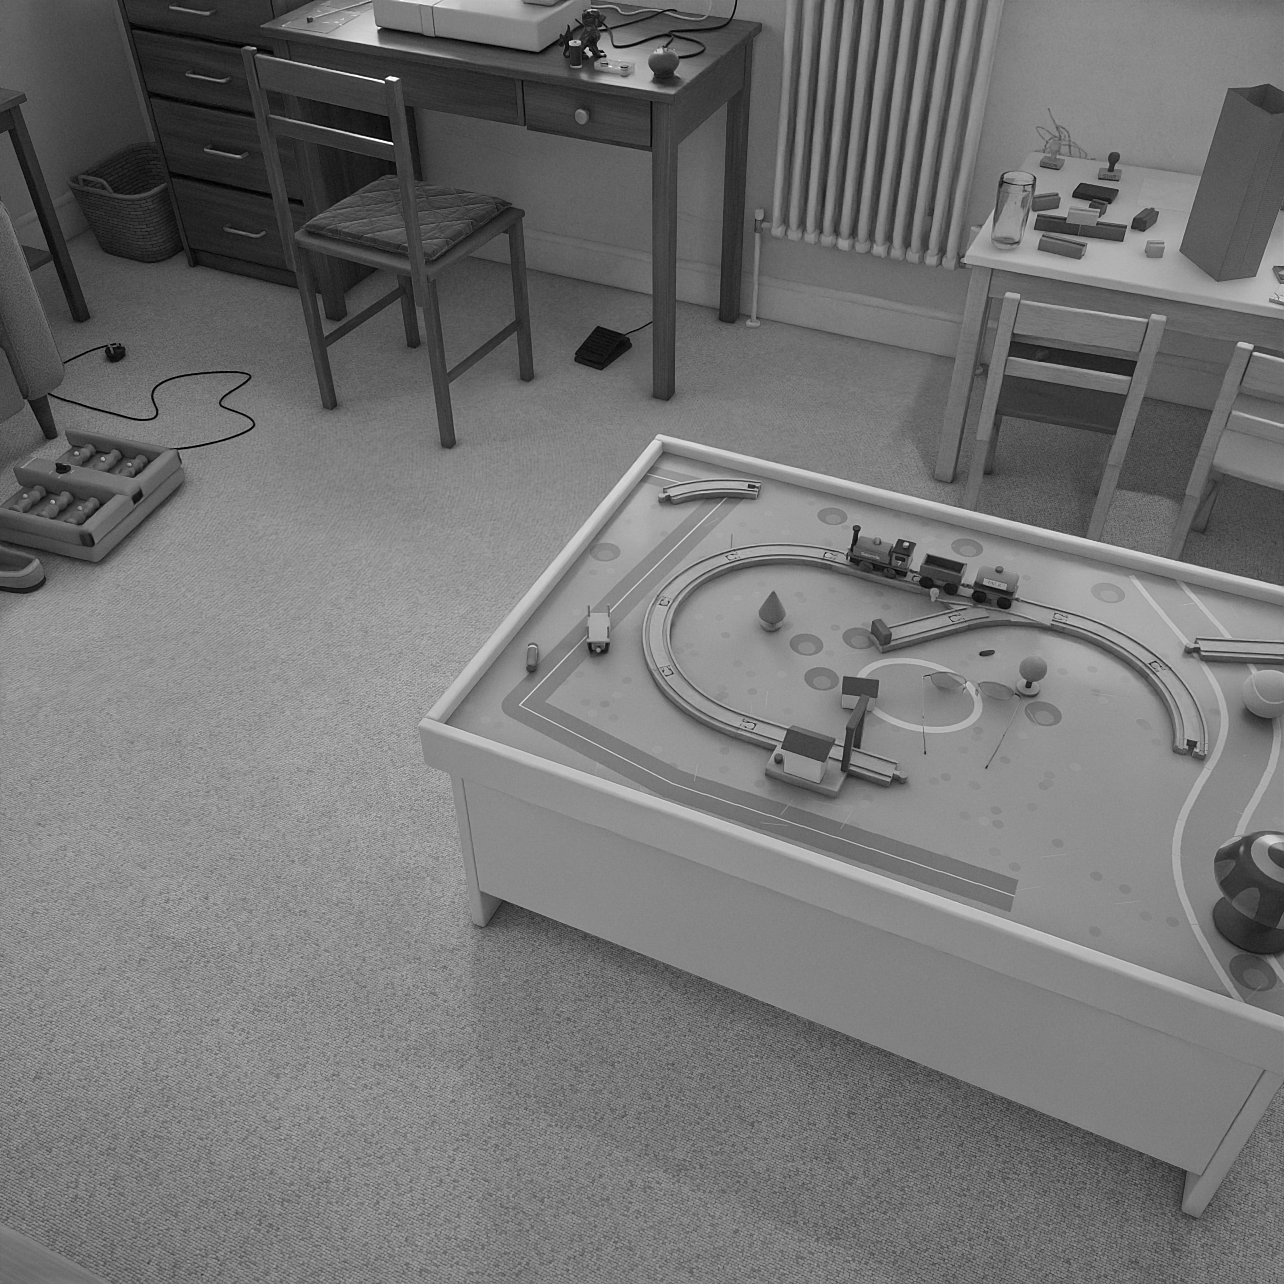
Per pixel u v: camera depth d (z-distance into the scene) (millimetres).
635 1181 1776
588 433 3168
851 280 3429
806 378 3354
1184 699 1795
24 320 2905
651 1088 1877
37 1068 1912
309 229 2953
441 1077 1892
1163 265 2577
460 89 2984
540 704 1813
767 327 3556
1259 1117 1557
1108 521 2885
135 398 3298
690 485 2185
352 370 3398
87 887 2154
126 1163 1803
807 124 3168
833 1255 1702
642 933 1892
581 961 2037
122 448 2987
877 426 3182
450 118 3649
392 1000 1988
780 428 3179
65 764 2360
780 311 3559
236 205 3615
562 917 1960
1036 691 1818
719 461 2245
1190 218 2571
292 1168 1794
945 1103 1858
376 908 2116
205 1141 1825
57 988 2012
